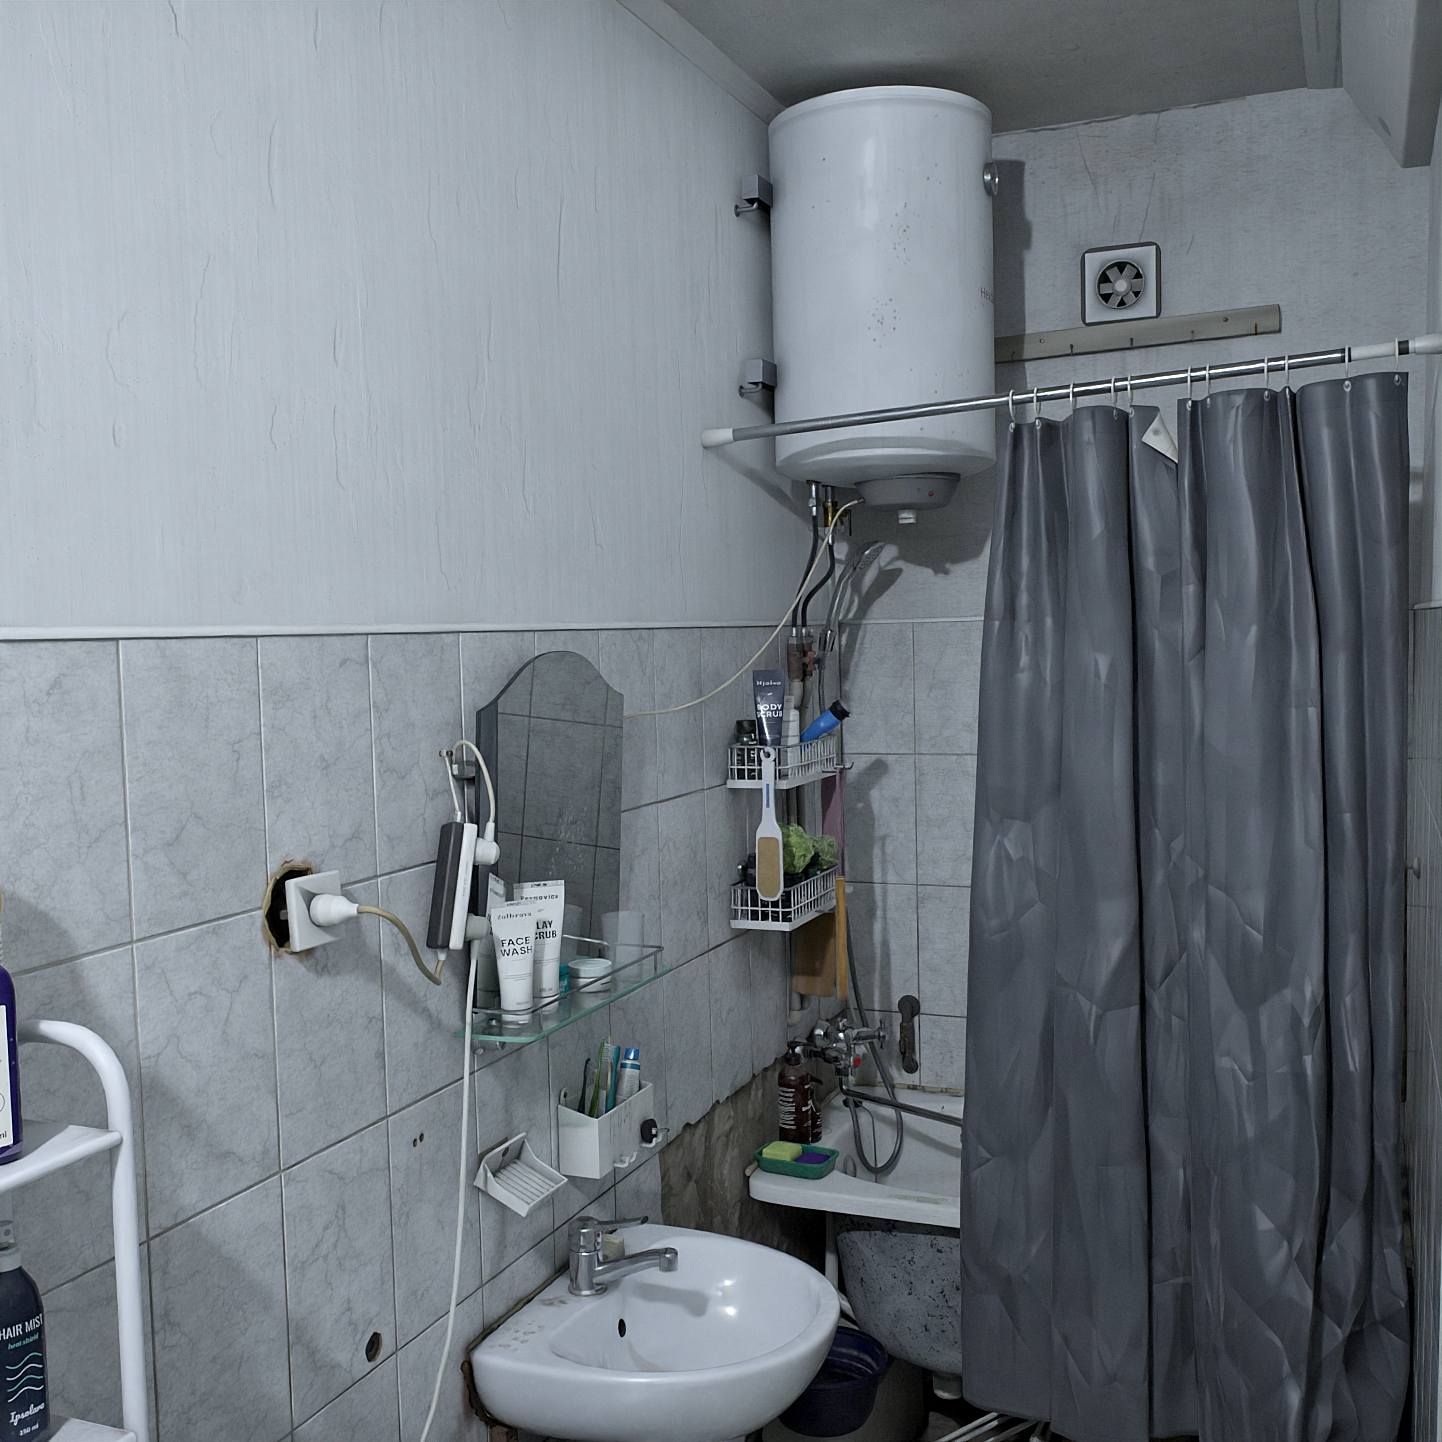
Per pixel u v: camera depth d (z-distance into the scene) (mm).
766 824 2874
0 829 1374
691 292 2811
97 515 1492
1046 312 3353
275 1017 1724
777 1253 2386
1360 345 3116
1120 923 2592
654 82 2661
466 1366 2077
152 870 1547
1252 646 2473
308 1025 1777
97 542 1492
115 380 1513
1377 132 3059
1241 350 3204
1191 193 3220
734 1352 2331
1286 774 2478
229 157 1664
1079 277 3321
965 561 3461
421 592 2006
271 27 1727
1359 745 2456
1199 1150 2597
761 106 3094
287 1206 1744
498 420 2184
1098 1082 2620
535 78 2279
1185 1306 2659
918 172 2850
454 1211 2065
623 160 2551
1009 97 3137
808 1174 3002
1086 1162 2634
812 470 2989
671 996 2714
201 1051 1614
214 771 1630
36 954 1412
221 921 1642
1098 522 2553
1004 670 2675
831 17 2703
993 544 2668
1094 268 3301
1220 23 2774
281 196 1744
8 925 1383
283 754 1735
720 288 2938
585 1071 2295
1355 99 3055
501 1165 2159
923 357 2874
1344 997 2465
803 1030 3358
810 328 2927
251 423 1698
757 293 3118
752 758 2926
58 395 1446
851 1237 3058
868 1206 2900
